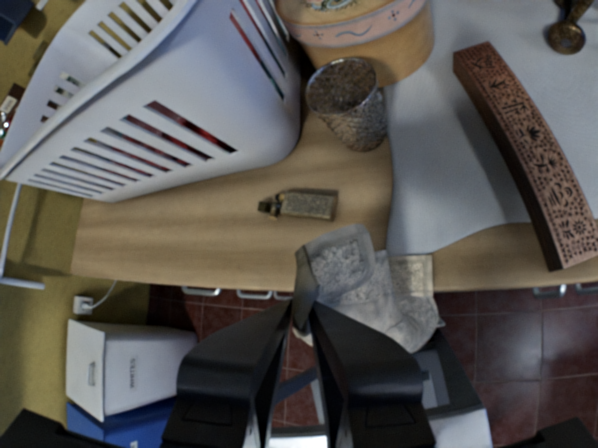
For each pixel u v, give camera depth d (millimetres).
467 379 347
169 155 357
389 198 279
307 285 124
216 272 351
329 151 322
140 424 1021
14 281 861
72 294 1151
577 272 183
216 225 369
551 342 765
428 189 263
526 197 209
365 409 61
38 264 1015
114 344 983
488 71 227
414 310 280
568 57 214
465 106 262
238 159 327
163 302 1607
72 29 408
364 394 62
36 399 892
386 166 288
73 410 952
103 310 1293
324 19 233
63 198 1145
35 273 999
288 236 319
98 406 875
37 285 949
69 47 432
